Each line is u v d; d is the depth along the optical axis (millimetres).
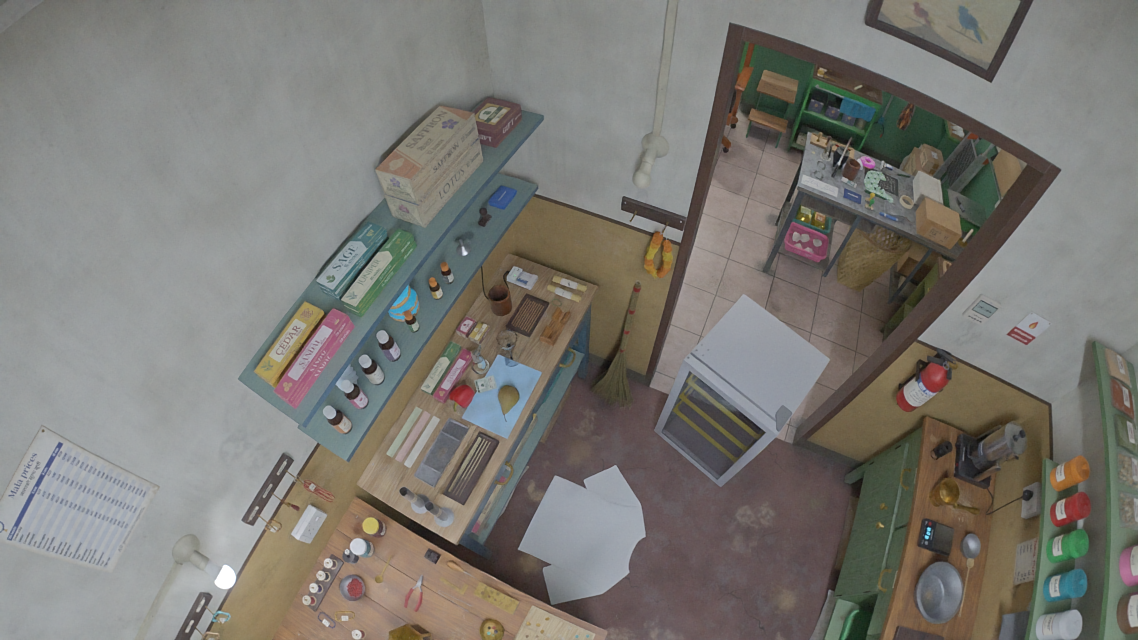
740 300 2100
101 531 694
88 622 655
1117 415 853
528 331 2033
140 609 814
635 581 2250
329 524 1608
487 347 2007
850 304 3098
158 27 540
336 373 1026
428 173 1162
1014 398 1475
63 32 394
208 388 940
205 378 924
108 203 588
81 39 427
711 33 1115
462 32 1306
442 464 1744
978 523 1495
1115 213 781
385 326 1467
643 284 2103
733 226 3475
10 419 480
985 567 1392
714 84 1234
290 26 791
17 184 418
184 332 836
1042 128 793
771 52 3653
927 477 1630
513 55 1445
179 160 697
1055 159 820
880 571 1608
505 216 1696
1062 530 992
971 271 1220
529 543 2362
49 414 559
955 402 1685
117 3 452
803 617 2083
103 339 651
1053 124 766
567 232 2057
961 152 2725
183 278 797
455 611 1507
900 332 1652
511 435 1807
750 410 1828
